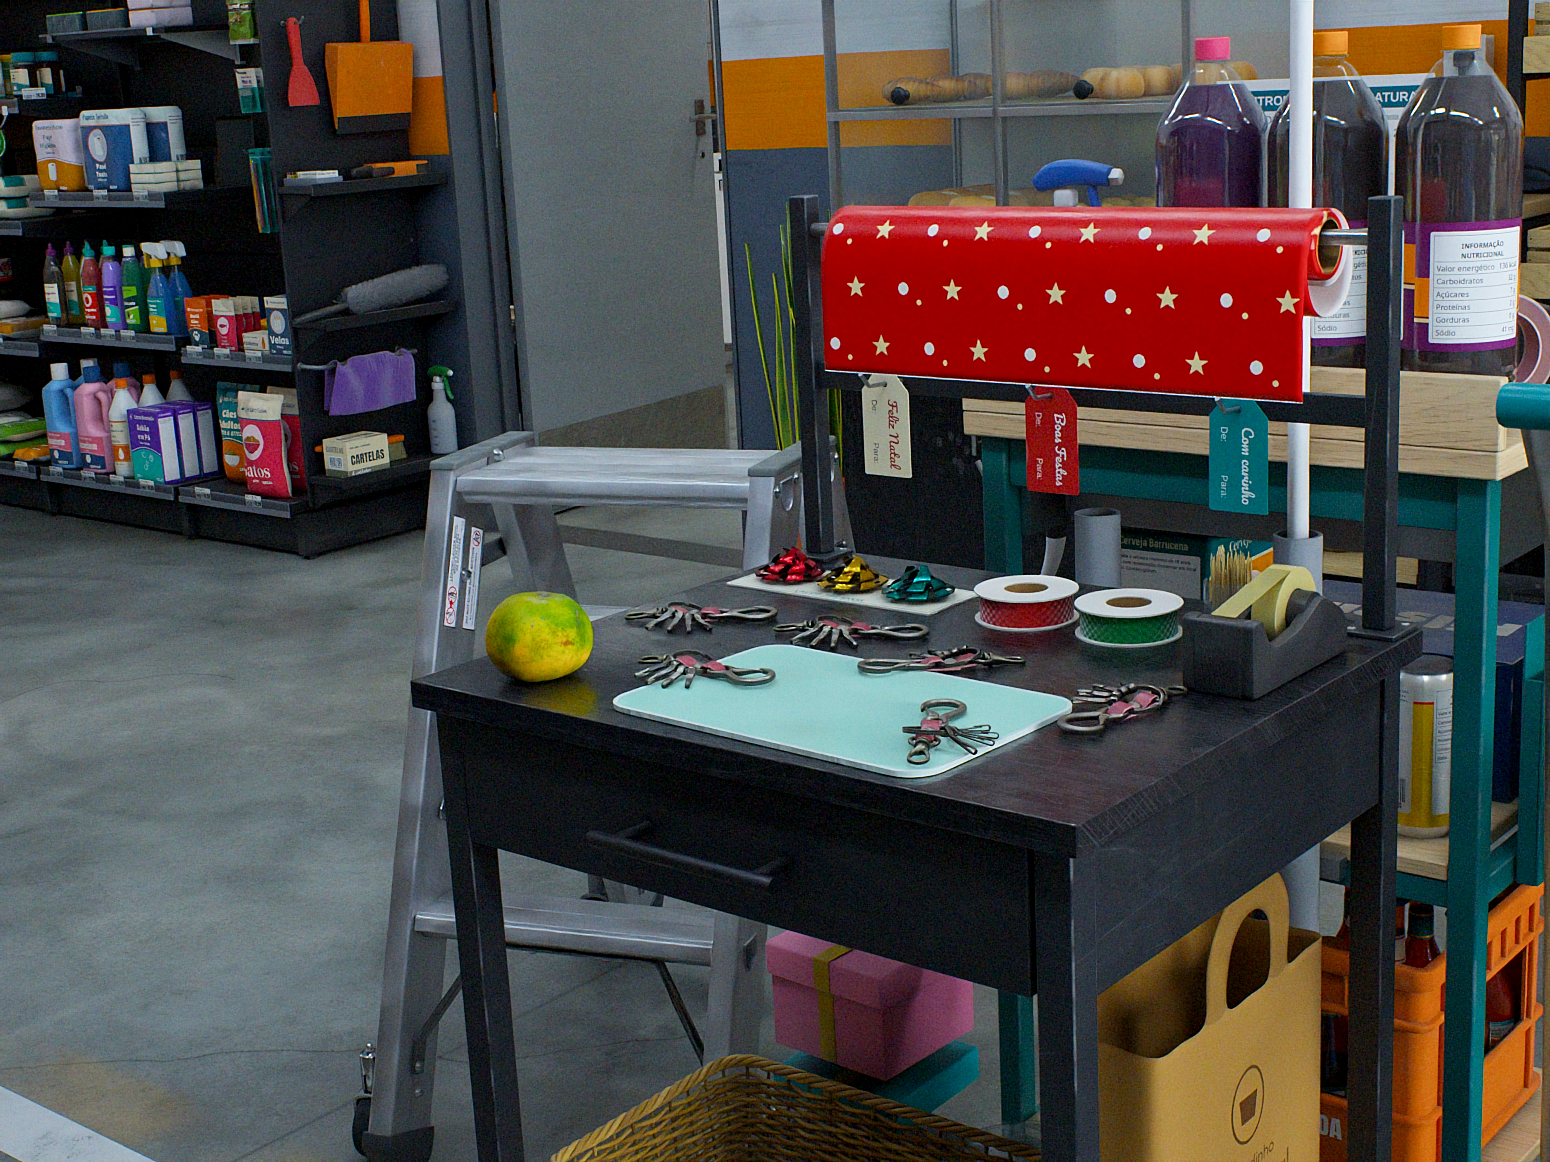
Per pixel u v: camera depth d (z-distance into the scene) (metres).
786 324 4.898
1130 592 1.683
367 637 4.696
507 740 1.590
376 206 5.502
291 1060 2.685
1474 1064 1.874
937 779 1.351
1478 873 1.829
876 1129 1.884
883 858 1.375
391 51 5.399
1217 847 1.438
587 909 2.363
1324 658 1.552
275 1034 2.761
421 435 5.708
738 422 5.053
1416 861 1.865
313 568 5.387
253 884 3.282
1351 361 1.838
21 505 6.412
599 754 1.528
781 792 1.421
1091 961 1.315
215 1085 2.629
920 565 1.913
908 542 4.247
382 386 5.451
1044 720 1.443
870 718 1.466
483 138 5.539
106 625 4.920
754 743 1.438
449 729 1.634
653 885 1.521
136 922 3.156
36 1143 2.505
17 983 2.961
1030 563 4.069
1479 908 1.840
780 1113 1.878
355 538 5.589
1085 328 1.693
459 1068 2.640
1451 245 1.747
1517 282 1.774
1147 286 1.649
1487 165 1.729
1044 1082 1.333
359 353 5.514
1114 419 1.946
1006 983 1.332
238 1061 2.690
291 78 5.189
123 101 6.240
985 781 1.342
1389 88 1.945
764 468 2.286
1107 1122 1.543
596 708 1.537
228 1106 2.573
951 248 1.763
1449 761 1.888
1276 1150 1.669
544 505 2.633
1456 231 1.743
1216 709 1.462
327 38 5.322
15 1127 2.547
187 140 6.122
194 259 6.224
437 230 5.585
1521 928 2.111
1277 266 1.578
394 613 4.893
